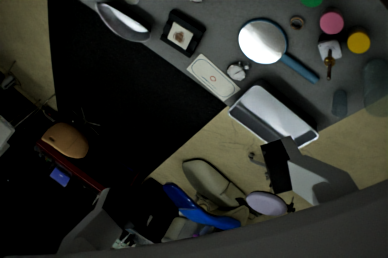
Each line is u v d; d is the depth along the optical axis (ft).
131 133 10.701
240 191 9.957
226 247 0.191
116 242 7.683
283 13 1.489
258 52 1.790
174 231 10.222
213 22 1.795
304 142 2.118
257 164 7.499
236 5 1.603
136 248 0.229
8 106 12.872
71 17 6.683
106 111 10.253
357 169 6.034
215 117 7.276
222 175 9.591
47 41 8.283
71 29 7.125
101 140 13.212
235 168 8.934
